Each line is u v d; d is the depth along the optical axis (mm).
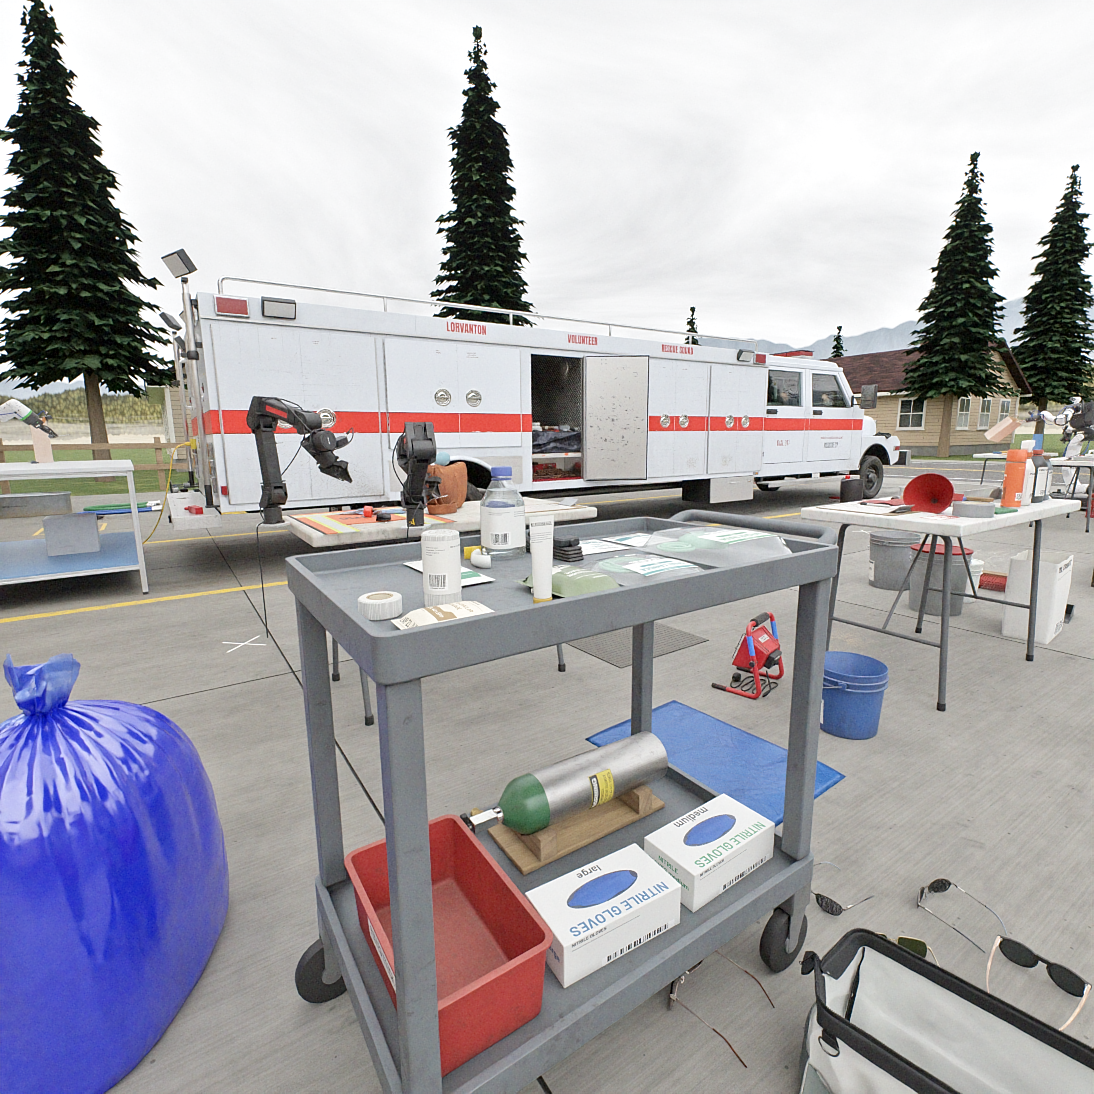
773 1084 956
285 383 4290
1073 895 1338
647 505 8916
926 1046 943
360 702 2361
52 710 988
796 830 1111
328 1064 995
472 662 643
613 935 940
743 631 3159
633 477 5902
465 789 1769
